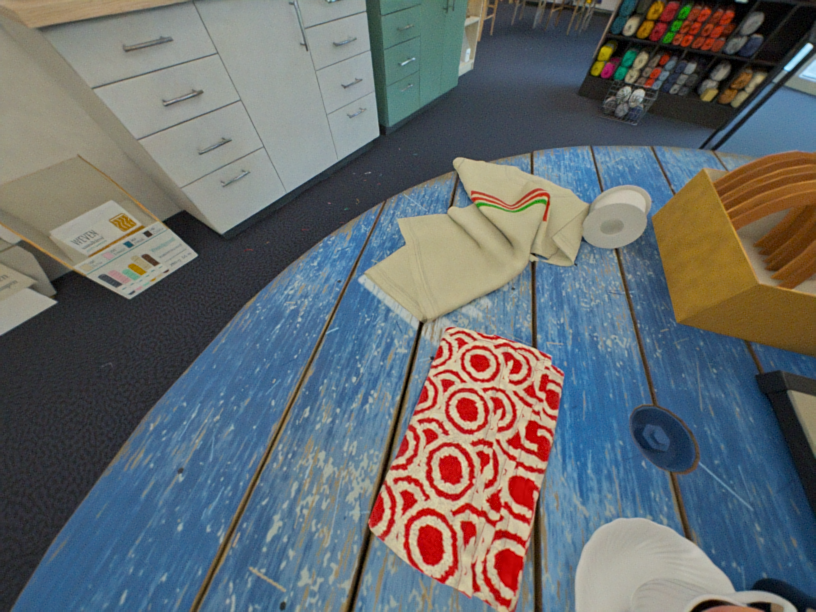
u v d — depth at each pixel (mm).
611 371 318
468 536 210
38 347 1121
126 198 1332
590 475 261
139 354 1111
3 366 1075
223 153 1194
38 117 1050
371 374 311
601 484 257
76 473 884
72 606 208
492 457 243
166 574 219
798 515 246
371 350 328
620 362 324
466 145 2068
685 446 284
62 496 850
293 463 262
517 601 214
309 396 297
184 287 1299
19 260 1127
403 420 286
